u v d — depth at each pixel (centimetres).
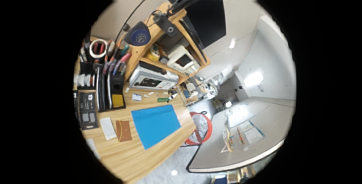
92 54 13.4
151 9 30.3
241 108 272.1
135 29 12.9
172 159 91.7
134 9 24.1
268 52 93.0
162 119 46.4
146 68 35.5
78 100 8.9
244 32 84.0
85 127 8.2
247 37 100.4
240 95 592.6
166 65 45.1
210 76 254.5
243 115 199.4
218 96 911.4
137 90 41.4
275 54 73.3
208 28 47.9
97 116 15.3
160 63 39.9
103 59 21.2
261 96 217.5
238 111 263.1
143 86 42.8
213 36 58.6
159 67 42.0
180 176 73.2
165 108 54.4
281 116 59.2
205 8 29.7
